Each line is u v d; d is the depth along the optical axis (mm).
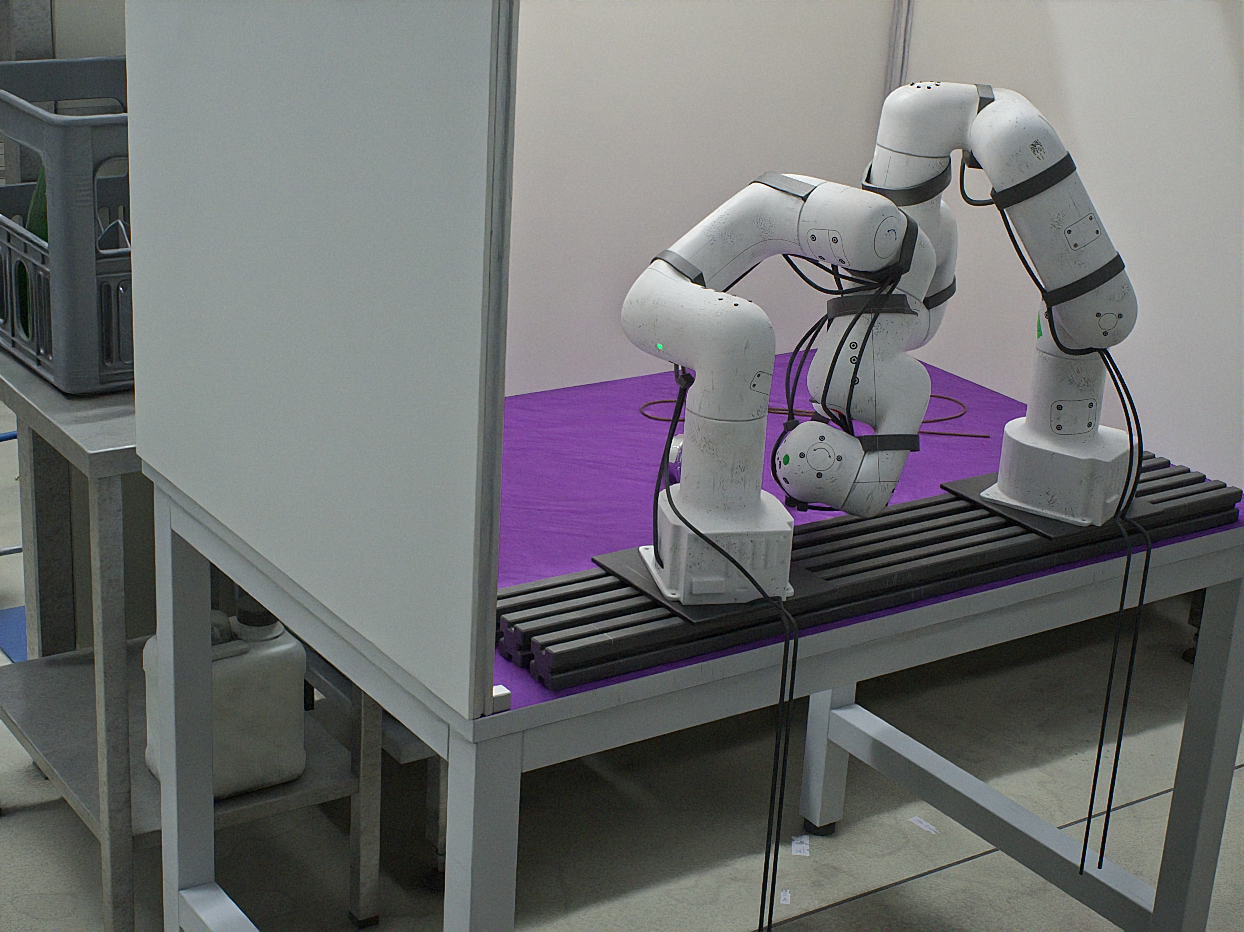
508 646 1978
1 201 2895
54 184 2543
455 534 1829
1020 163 2086
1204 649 2546
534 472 2466
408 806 3282
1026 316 2793
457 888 1966
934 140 2175
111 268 2615
